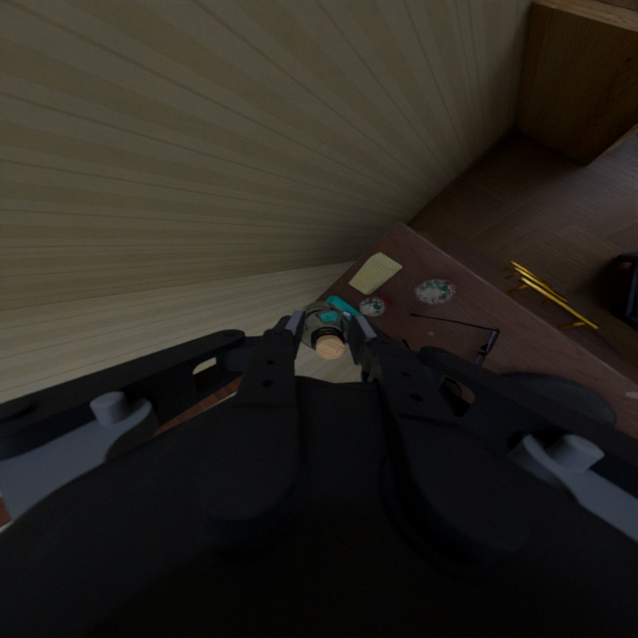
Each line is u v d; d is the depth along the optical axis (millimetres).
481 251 896
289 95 266
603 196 645
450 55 333
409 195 730
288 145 326
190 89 214
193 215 348
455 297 372
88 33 159
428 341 443
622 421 300
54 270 308
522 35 372
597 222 672
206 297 512
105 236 303
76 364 316
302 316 108
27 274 293
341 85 288
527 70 443
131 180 258
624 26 287
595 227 679
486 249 882
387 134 415
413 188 697
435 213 944
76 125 196
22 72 159
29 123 181
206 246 430
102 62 173
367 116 354
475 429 57
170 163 264
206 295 517
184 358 56
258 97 250
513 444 51
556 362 319
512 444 51
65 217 256
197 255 439
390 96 343
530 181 725
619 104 395
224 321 486
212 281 559
